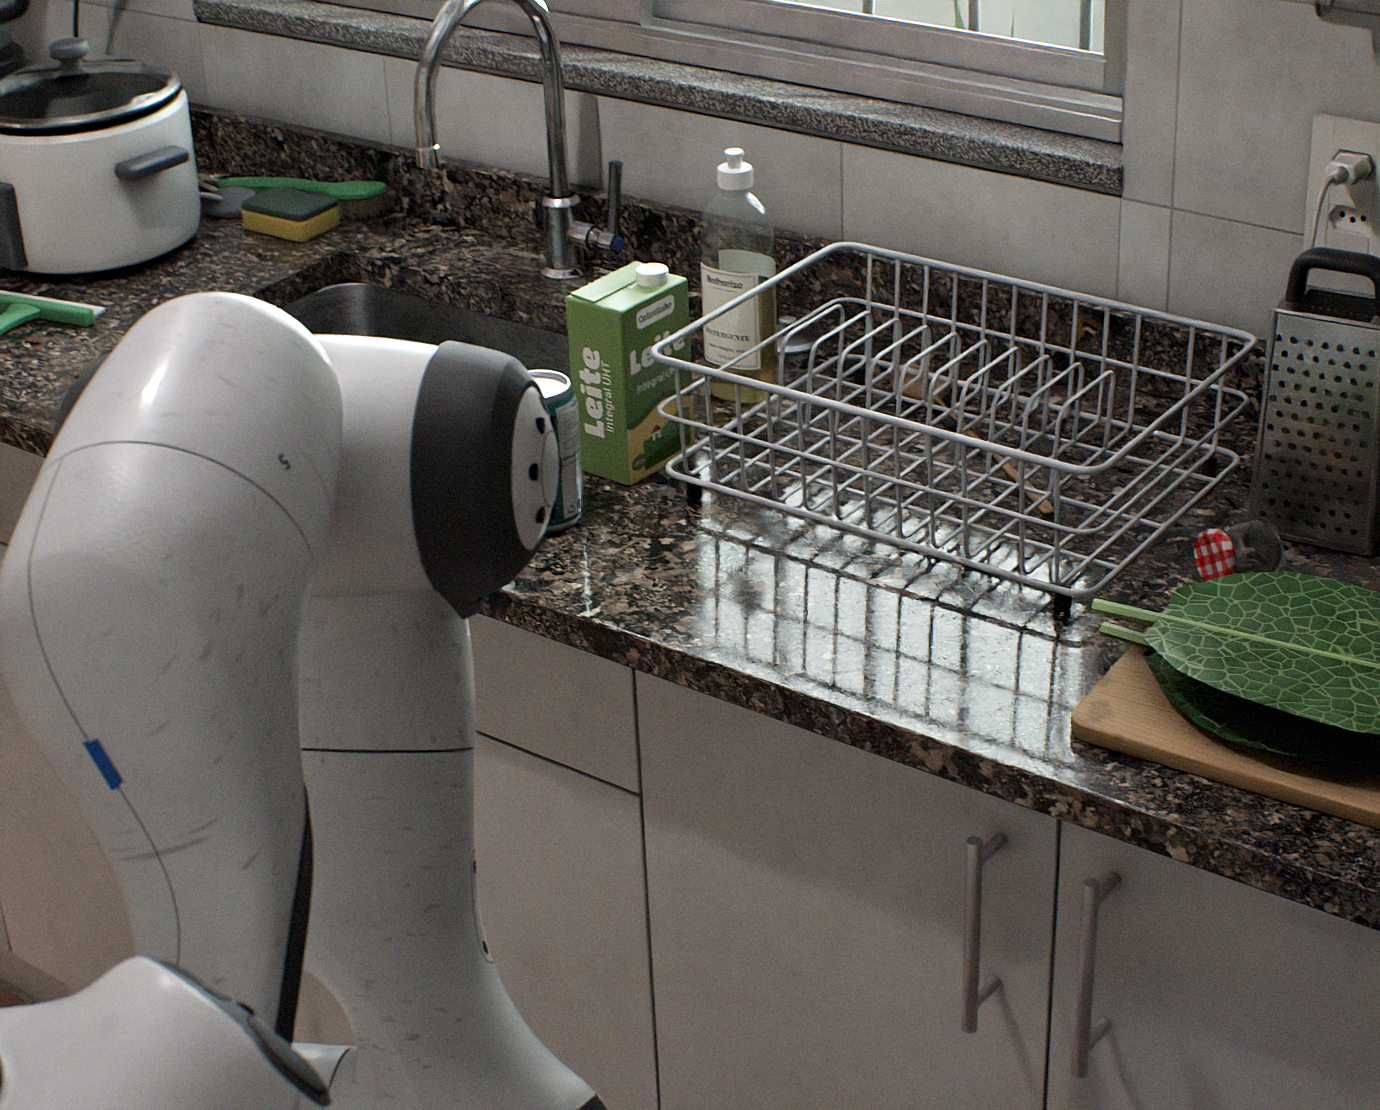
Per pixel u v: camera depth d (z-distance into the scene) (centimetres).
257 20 267.0
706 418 213.0
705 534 193.6
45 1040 65.5
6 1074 65.0
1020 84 220.8
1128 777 160.5
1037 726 166.5
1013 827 169.2
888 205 225.8
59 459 84.1
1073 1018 173.2
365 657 103.7
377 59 258.9
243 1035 64.0
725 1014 197.0
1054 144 214.0
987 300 220.7
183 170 250.6
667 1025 202.2
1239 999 162.9
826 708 170.6
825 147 227.5
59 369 228.9
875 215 227.2
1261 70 196.8
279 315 90.0
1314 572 184.2
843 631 179.1
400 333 252.9
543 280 243.8
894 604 182.4
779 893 186.9
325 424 88.9
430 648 105.4
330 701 103.8
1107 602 169.5
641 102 239.2
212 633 80.5
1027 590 183.5
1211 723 161.5
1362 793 155.0
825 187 229.4
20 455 227.0
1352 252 180.0
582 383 199.9
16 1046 66.2
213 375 85.7
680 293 199.7
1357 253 179.7
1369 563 185.1
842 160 226.9
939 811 172.9
